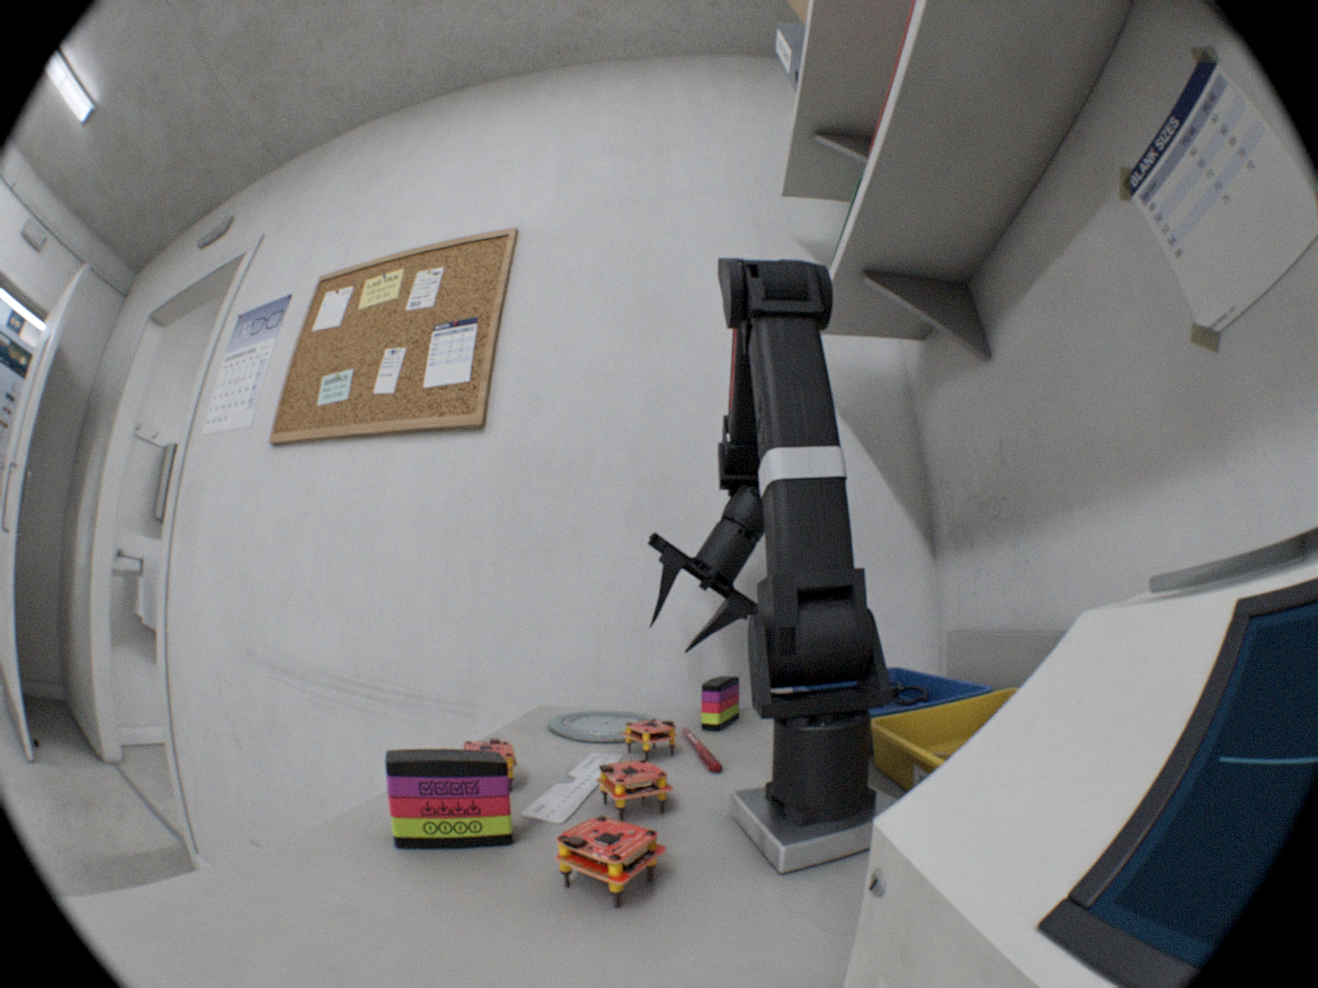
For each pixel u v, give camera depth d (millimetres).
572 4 923
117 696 880
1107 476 295
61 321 545
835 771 205
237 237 1131
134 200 901
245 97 836
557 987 92
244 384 895
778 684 252
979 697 317
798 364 310
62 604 790
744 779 323
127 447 1082
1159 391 215
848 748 209
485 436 787
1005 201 365
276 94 905
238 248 1085
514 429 786
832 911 133
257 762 632
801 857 176
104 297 1105
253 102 880
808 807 204
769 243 861
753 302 323
